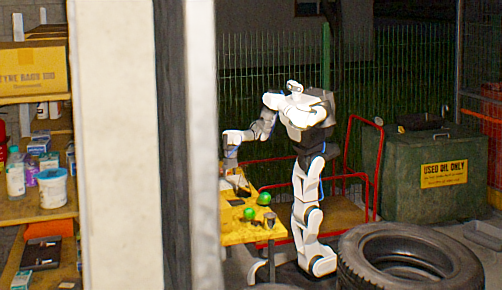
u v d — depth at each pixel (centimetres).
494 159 422.1
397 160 379.8
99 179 97.9
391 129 423.0
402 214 384.7
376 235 231.4
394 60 1292.0
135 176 99.5
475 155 395.7
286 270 320.1
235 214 276.4
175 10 125.5
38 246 216.4
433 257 233.8
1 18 351.5
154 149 99.9
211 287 79.8
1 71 158.2
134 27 96.7
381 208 405.2
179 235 134.5
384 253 242.0
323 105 272.4
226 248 380.7
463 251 211.5
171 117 136.7
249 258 365.6
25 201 173.2
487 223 409.1
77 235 218.2
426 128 418.2
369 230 233.4
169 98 147.8
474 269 198.0
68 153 206.7
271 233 253.7
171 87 133.3
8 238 366.9
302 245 311.4
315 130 288.9
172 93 131.8
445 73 1057.3
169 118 149.1
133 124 98.4
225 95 892.3
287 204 413.8
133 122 98.4
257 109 773.4
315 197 301.4
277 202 461.1
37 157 220.3
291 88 287.5
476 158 396.2
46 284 188.1
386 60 1344.7
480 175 398.7
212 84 76.6
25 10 354.7
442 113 442.6
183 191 128.4
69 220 224.7
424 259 235.7
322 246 316.8
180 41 112.4
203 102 76.5
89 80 95.6
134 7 96.3
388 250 242.8
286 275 314.5
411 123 413.8
